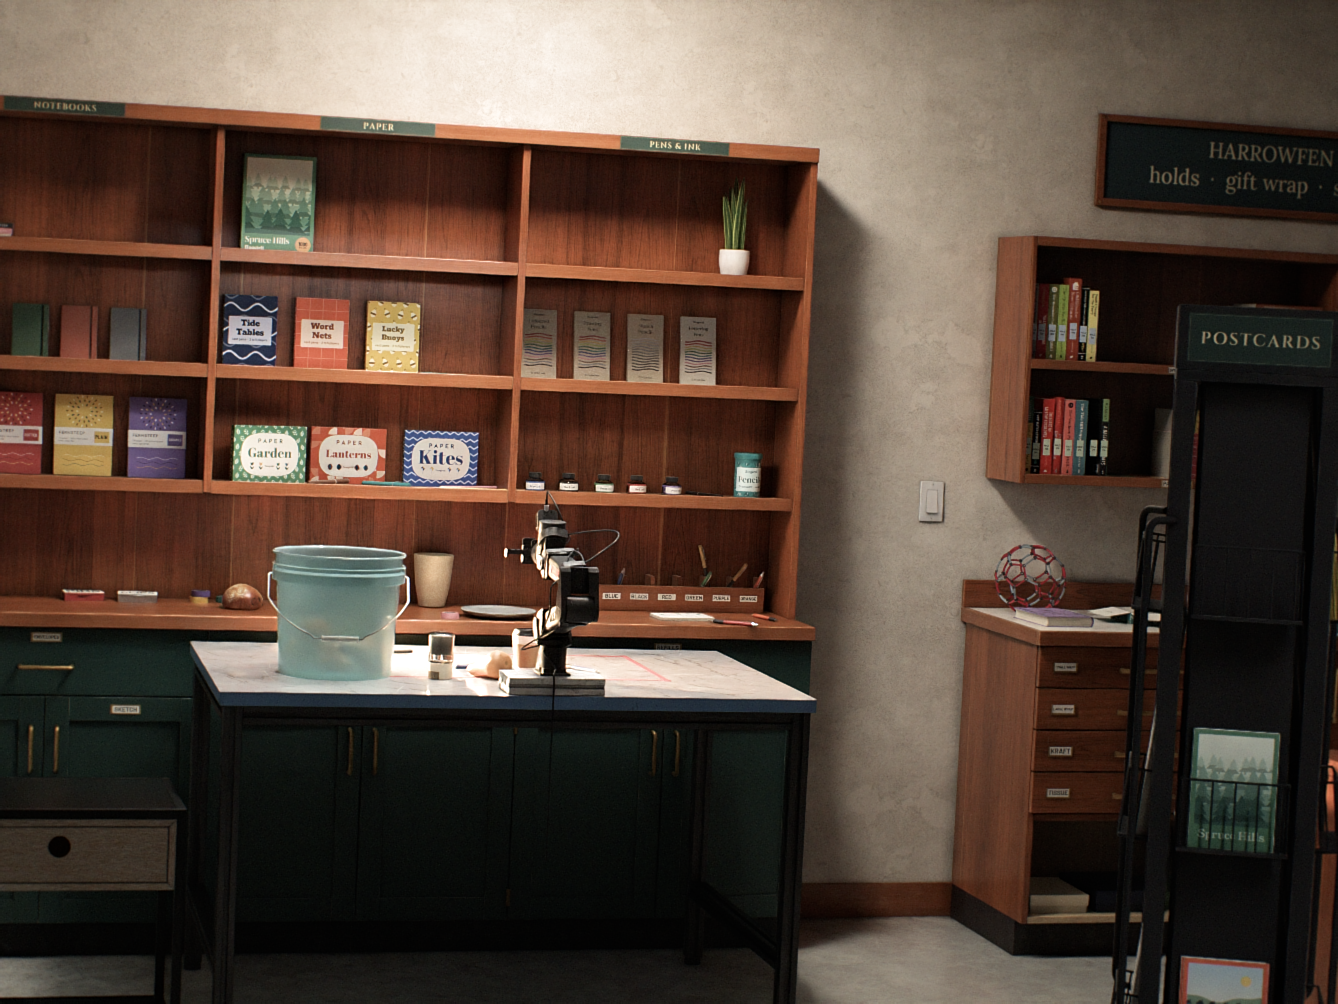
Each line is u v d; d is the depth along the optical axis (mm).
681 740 7122
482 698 5992
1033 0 7653
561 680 6046
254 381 7137
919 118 7590
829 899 7681
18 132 6934
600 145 7110
